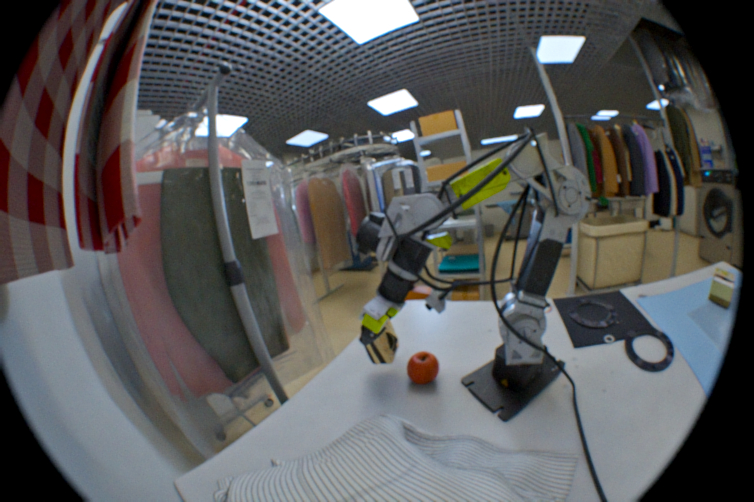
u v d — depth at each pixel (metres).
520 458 0.123
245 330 0.425
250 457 0.196
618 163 1.018
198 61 1.462
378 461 0.153
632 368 0.125
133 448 0.079
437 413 0.267
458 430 0.221
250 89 1.829
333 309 2.808
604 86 1.394
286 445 0.232
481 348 0.396
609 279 1.194
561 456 0.094
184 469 0.173
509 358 0.253
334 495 0.099
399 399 0.319
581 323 0.310
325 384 0.387
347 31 1.281
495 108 3.203
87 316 0.163
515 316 0.252
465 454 0.160
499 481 0.090
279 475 0.127
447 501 0.080
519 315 0.250
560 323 0.360
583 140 1.207
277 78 1.780
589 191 0.172
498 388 0.266
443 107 3.221
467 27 1.206
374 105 2.907
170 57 1.248
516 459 0.124
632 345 0.159
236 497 0.083
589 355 0.227
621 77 0.931
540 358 0.226
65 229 0.050
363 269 4.326
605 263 1.209
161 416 0.318
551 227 0.211
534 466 0.101
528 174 0.207
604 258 1.211
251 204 0.494
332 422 0.284
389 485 0.112
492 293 0.234
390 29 1.297
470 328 0.482
